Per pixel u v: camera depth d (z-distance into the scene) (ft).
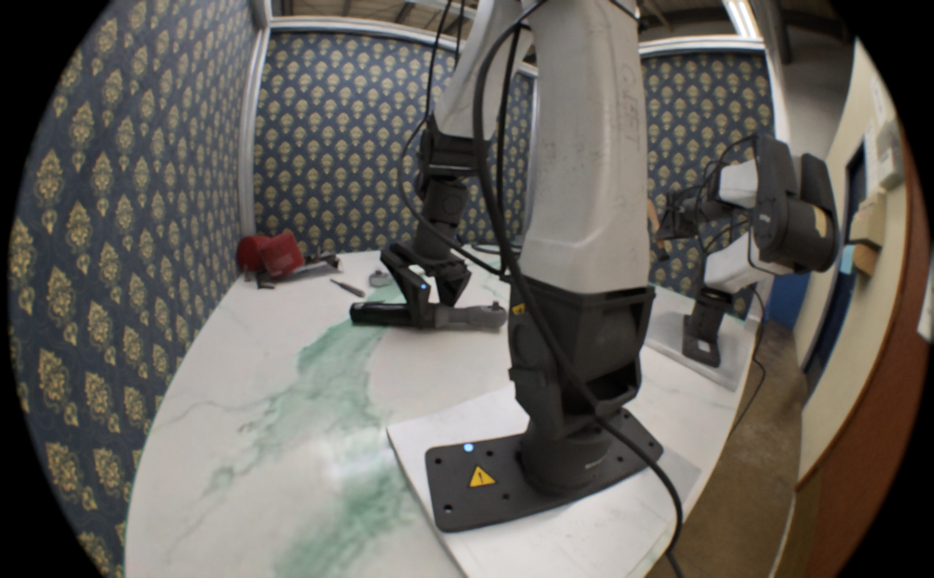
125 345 0.406
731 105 1.322
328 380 0.930
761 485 1.928
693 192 1.928
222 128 1.272
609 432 0.418
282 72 1.736
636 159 0.369
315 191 2.408
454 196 1.100
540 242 0.466
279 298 1.586
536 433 0.513
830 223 0.307
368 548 0.403
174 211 0.798
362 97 2.276
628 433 0.664
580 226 0.388
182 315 0.874
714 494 2.184
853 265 1.518
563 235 0.420
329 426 0.726
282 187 2.212
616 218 0.377
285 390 0.834
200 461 0.448
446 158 1.007
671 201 1.549
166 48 0.309
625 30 0.297
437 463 0.606
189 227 0.981
